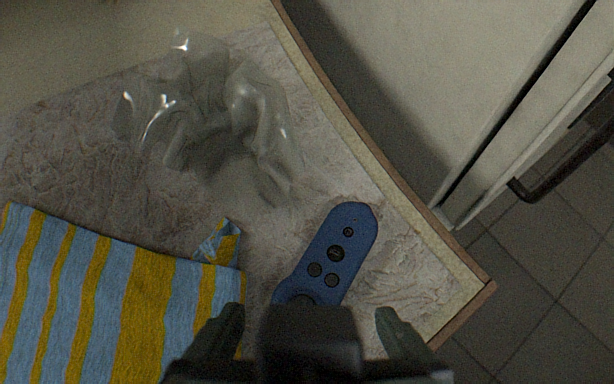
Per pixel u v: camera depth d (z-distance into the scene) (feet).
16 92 0.671
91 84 0.862
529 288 3.909
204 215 0.871
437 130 1.630
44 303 0.438
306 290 0.847
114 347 0.495
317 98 1.345
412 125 1.733
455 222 1.993
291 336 0.272
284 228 0.984
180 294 0.670
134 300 0.585
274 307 0.332
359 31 1.766
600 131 1.448
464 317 1.069
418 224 1.223
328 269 0.921
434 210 2.029
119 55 0.985
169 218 0.803
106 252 0.616
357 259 0.983
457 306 1.086
